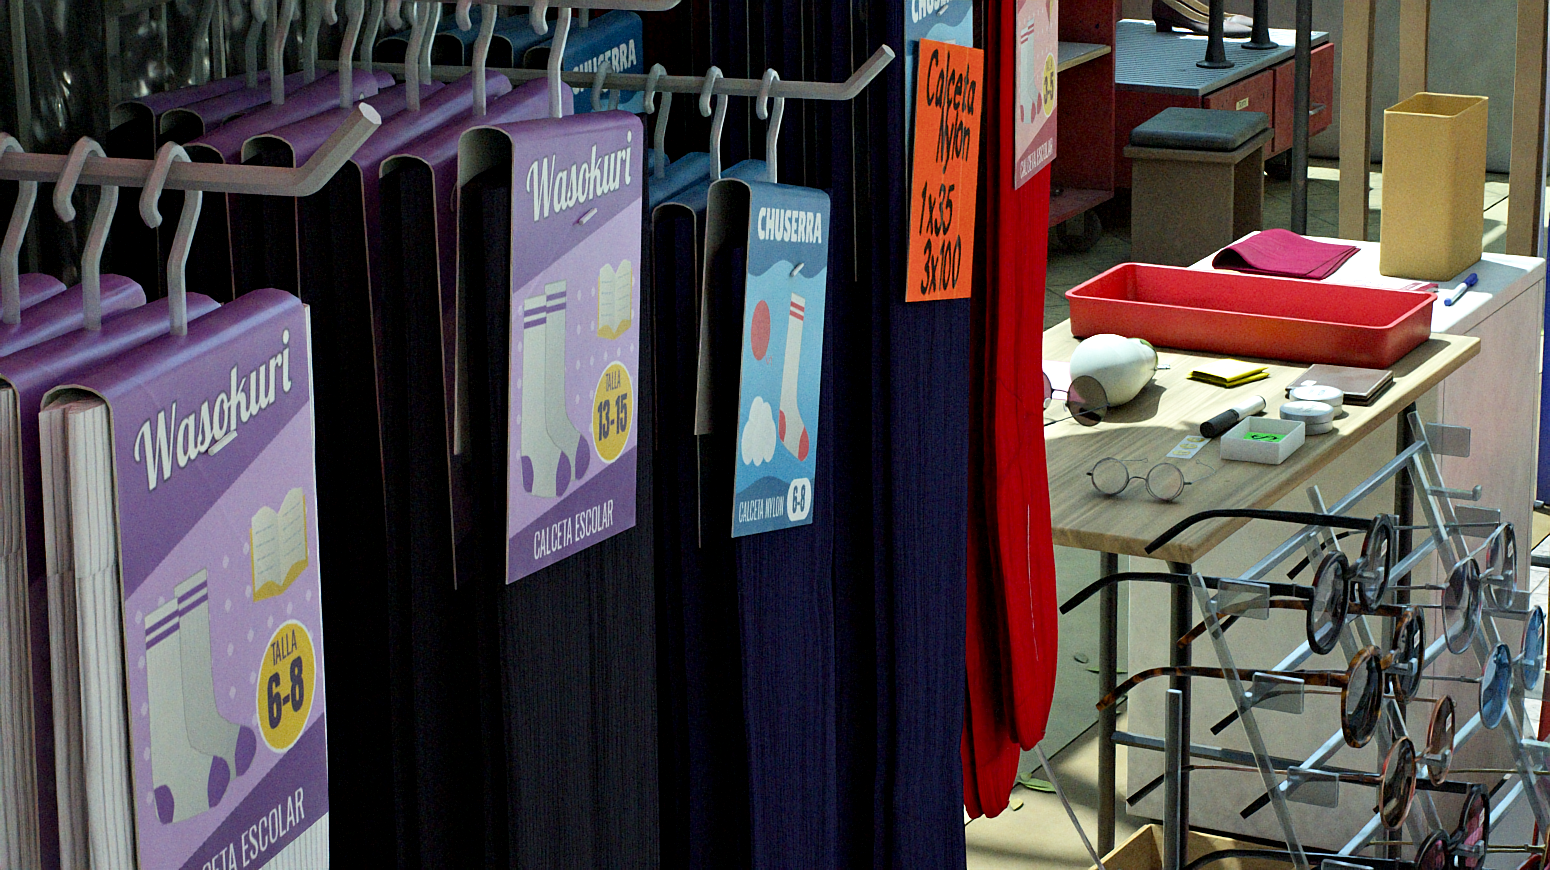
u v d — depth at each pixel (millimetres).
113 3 834
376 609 709
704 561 902
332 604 702
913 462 1024
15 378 508
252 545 551
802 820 951
